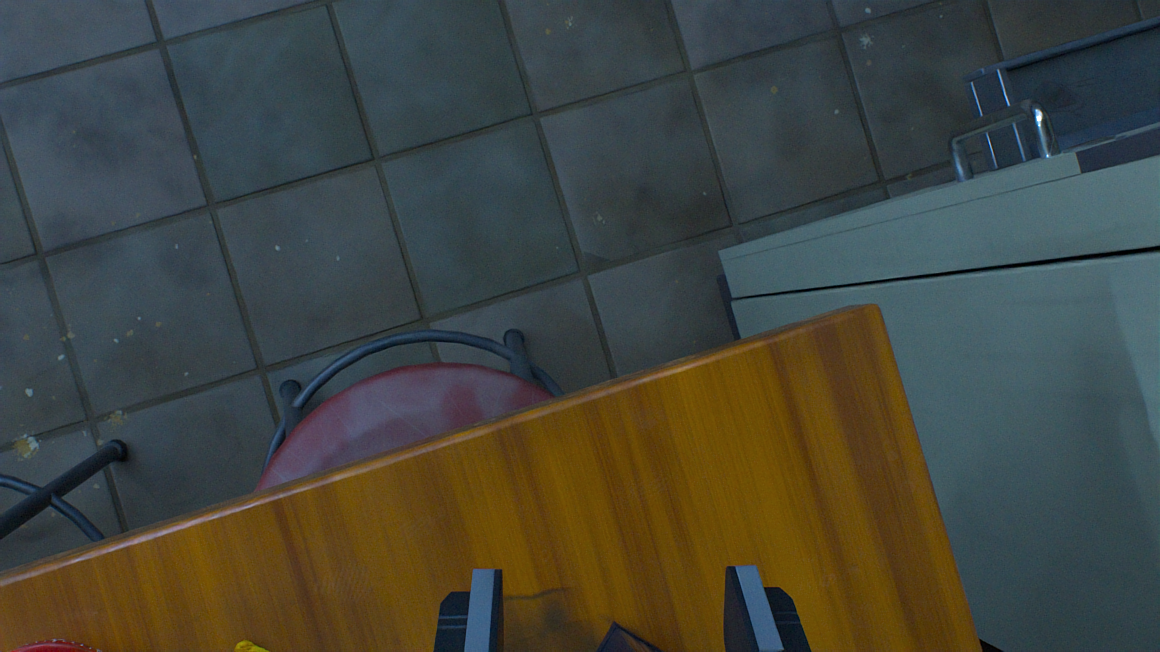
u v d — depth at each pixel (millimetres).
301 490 547
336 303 1456
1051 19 1584
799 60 1538
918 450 585
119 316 1423
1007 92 946
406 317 1467
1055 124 998
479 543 557
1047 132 773
